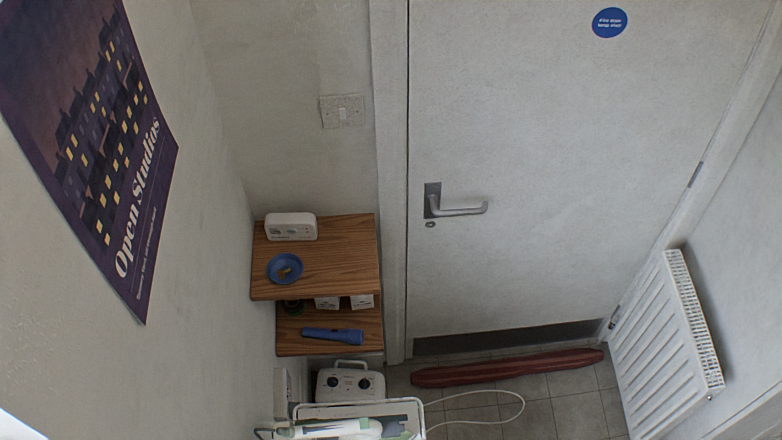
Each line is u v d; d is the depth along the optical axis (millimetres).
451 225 1544
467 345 2166
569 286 1868
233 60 1072
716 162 1381
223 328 1077
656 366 1647
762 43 1072
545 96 1200
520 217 1538
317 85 1140
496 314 1980
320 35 1045
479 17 1034
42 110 464
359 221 1459
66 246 506
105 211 598
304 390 2009
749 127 1303
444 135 1277
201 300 953
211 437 905
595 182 1442
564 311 2013
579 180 1431
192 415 827
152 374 692
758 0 992
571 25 1054
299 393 1983
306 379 2066
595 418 2047
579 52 1107
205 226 1018
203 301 964
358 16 1018
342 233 1438
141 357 664
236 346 1164
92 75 572
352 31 1043
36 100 453
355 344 1593
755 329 1315
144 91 735
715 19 1037
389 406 1243
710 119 1275
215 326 1023
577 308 2005
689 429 1653
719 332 1502
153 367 699
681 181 1463
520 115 1241
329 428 1066
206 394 915
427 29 1050
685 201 1522
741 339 1382
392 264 1643
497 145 1312
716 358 1385
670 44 1092
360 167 1341
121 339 613
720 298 1500
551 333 2152
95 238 568
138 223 692
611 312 2064
